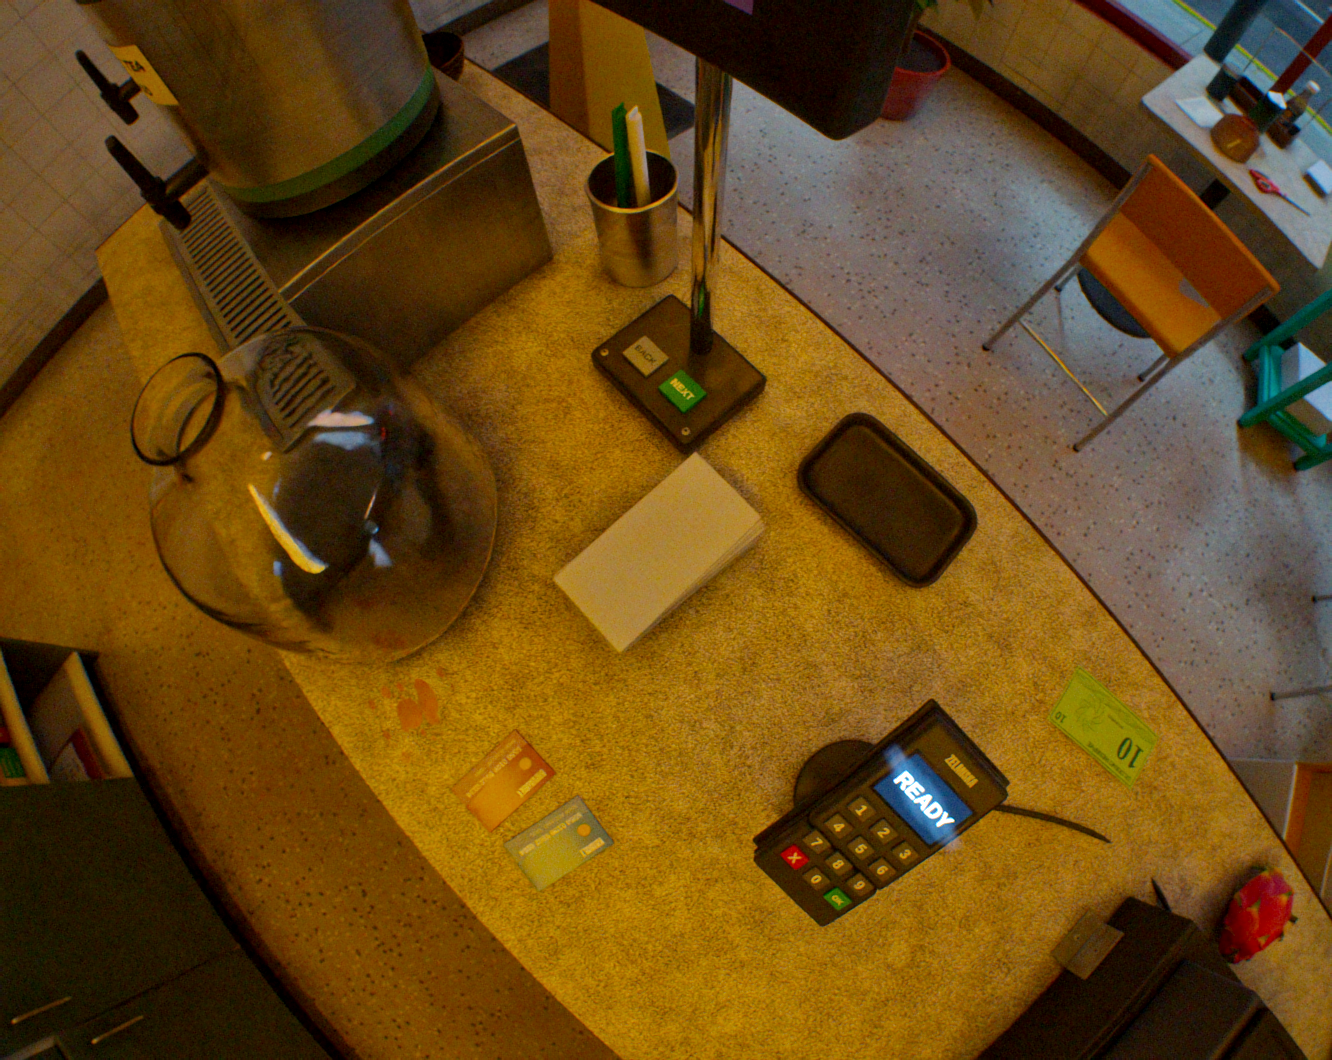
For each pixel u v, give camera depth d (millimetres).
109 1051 646
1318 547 1561
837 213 1824
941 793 389
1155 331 1204
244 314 640
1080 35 1551
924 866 510
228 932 1175
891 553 581
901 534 586
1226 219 1610
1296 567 1544
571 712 547
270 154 370
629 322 642
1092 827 514
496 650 559
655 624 561
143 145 1490
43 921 726
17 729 1005
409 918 1321
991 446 1630
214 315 642
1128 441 1642
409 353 613
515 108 734
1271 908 419
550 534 586
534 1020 1261
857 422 607
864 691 551
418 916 1324
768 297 651
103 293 1766
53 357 1741
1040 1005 455
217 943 1114
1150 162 908
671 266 643
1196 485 1610
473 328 642
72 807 998
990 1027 465
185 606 1508
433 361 632
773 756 538
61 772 1208
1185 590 1528
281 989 1232
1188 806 514
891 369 1684
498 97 741
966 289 1759
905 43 1689
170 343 648
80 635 1477
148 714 1427
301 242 442
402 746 536
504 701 548
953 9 1842
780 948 493
